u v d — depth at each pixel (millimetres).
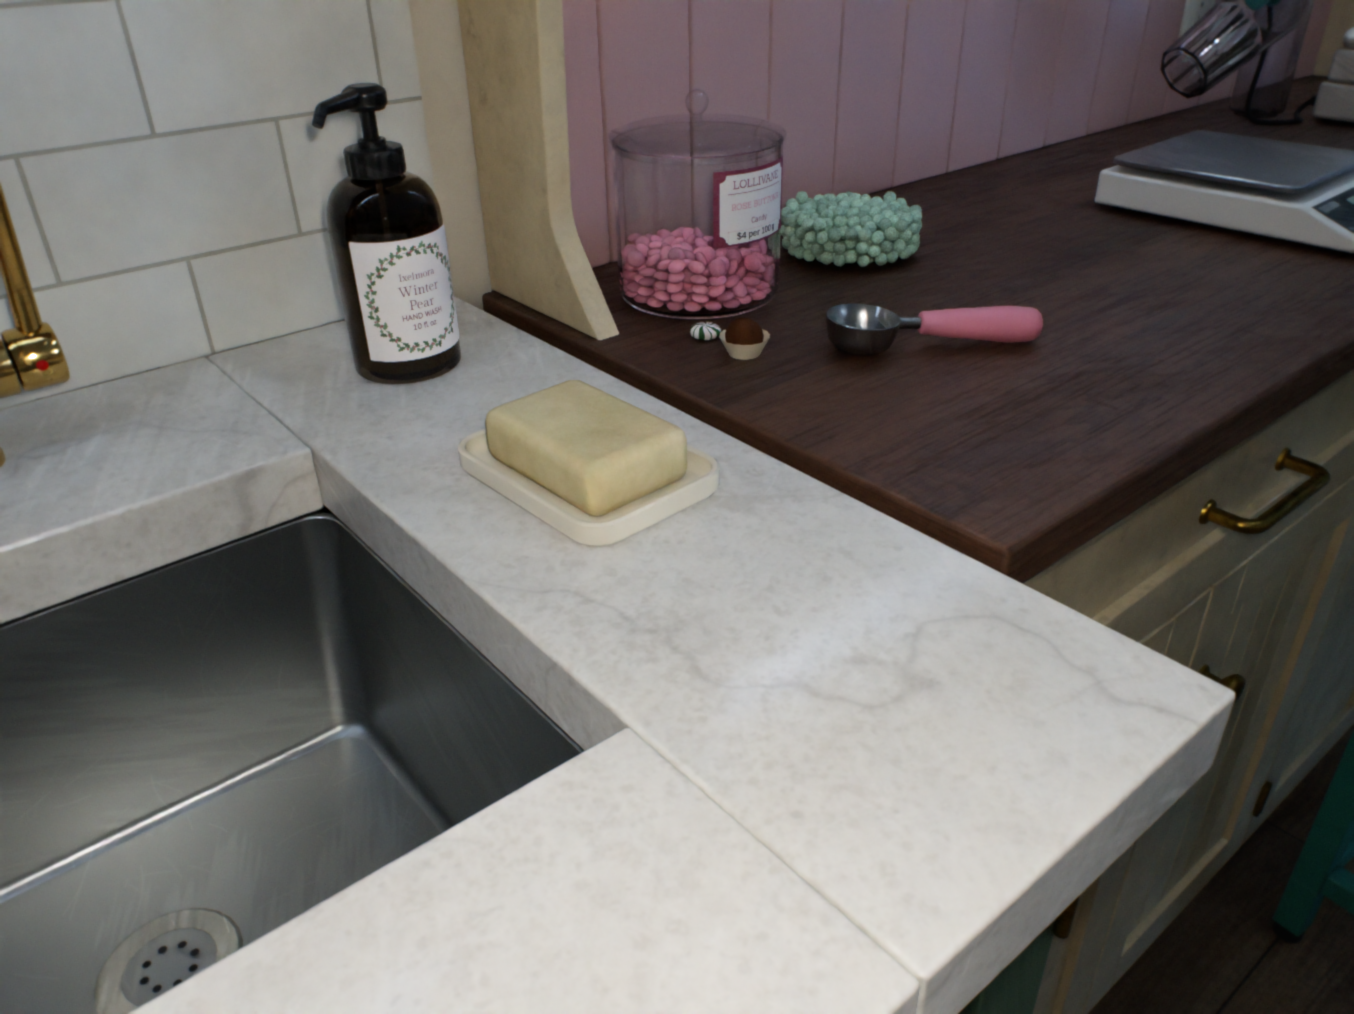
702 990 284
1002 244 891
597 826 335
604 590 448
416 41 709
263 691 603
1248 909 1356
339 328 726
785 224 853
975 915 303
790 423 604
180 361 680
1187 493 732
